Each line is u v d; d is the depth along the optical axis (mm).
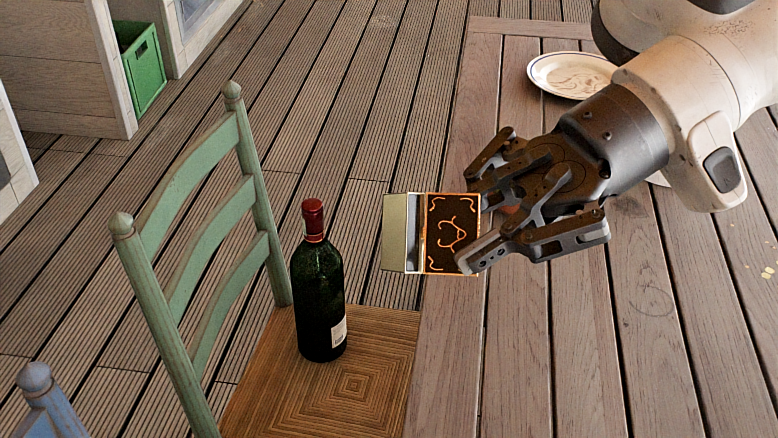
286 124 2694
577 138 523
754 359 847
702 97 496
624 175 509
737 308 913
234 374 1764
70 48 2388
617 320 898
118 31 2798
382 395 1170
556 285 943
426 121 2719
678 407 793
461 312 903
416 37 3307
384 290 1999
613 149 501
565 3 3638
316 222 1058
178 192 970
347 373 1208
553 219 529
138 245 840
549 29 1580
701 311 908
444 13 3528
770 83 509
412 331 1280
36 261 2083
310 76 3001
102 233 2185
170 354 940
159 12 2785
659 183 1118
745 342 868
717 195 506
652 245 1008
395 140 2614
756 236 1026
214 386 1735
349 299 1971
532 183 528
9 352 1815
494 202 556
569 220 492
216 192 2354
